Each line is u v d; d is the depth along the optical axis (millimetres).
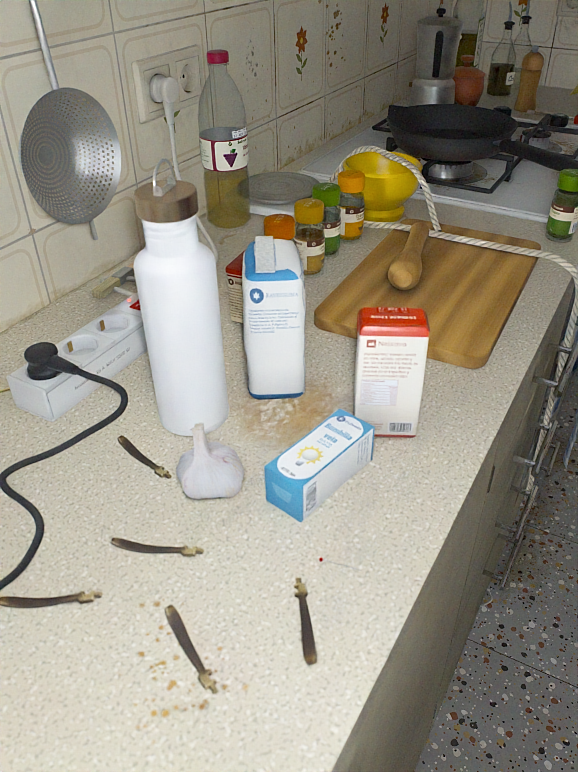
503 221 1091
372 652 472
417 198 1172
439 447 647
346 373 748
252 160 1212
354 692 448
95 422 682
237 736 425
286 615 497
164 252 554
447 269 913
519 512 1769
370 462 631
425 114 1304
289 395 705
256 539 557
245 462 632
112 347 731
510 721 1319
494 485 874
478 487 714
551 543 1683
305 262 915
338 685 452
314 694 447
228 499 594
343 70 1419
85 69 821
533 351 781
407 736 843
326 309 828
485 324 796
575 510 1772
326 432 601
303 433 665
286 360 676
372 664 465
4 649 476
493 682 1386
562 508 1779
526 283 917
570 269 927
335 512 580
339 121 1473
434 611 693
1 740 423
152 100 928
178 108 981
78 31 795
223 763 412
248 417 687
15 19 717
